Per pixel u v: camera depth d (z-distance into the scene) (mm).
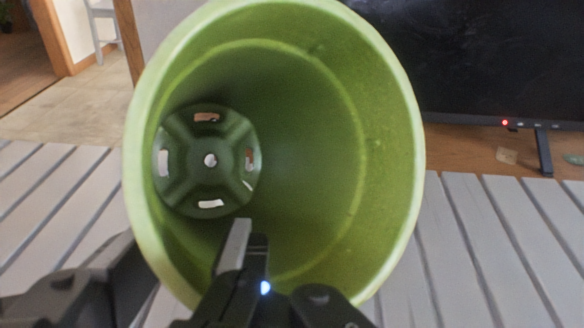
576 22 823
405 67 925
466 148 1043
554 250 402
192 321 64
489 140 1080
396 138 158
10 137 2084
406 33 877
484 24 847
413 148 152
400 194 155
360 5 853
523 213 449
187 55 115
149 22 1121
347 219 168
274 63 164
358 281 141
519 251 408
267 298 87
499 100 948
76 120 2254
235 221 122
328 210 178
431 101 971
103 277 93
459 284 364
